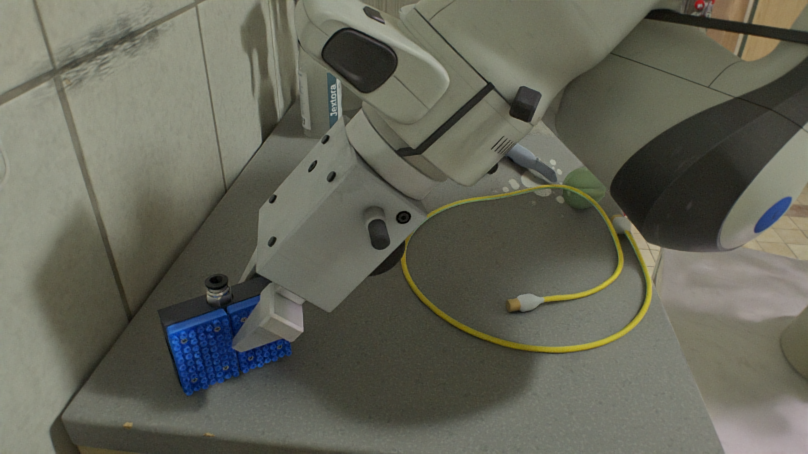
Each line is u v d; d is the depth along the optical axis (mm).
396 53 256
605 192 582
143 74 422
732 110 255
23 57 301
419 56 257
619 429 334
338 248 309
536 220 533
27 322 318
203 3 513
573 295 431
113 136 389
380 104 266
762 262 802
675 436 330
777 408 580
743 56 2514
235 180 622
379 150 292
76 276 360
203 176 539
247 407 345
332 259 313
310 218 296
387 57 256
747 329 683
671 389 360
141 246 436
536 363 379
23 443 320
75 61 342
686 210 270
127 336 395
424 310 423
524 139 693
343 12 252
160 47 443
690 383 365
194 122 512
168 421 335
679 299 730
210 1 526
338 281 322
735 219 266
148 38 422
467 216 538
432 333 402
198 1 505
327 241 306
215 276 349
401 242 316
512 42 258
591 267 471
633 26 272
